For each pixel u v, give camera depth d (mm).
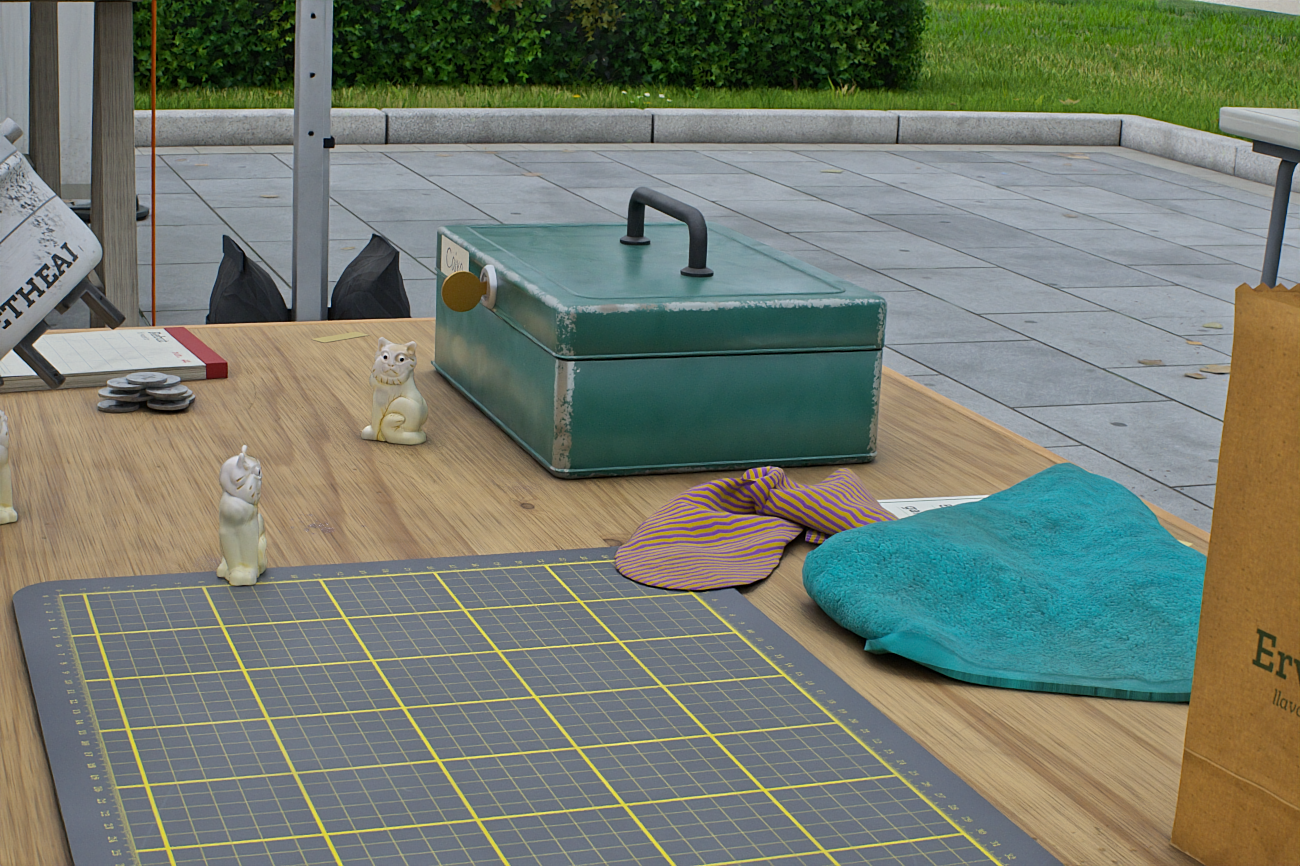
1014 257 6304
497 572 957
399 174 7377
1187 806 711
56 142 5332
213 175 7199
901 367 4824
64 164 6273
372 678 827
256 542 927
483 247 1248
